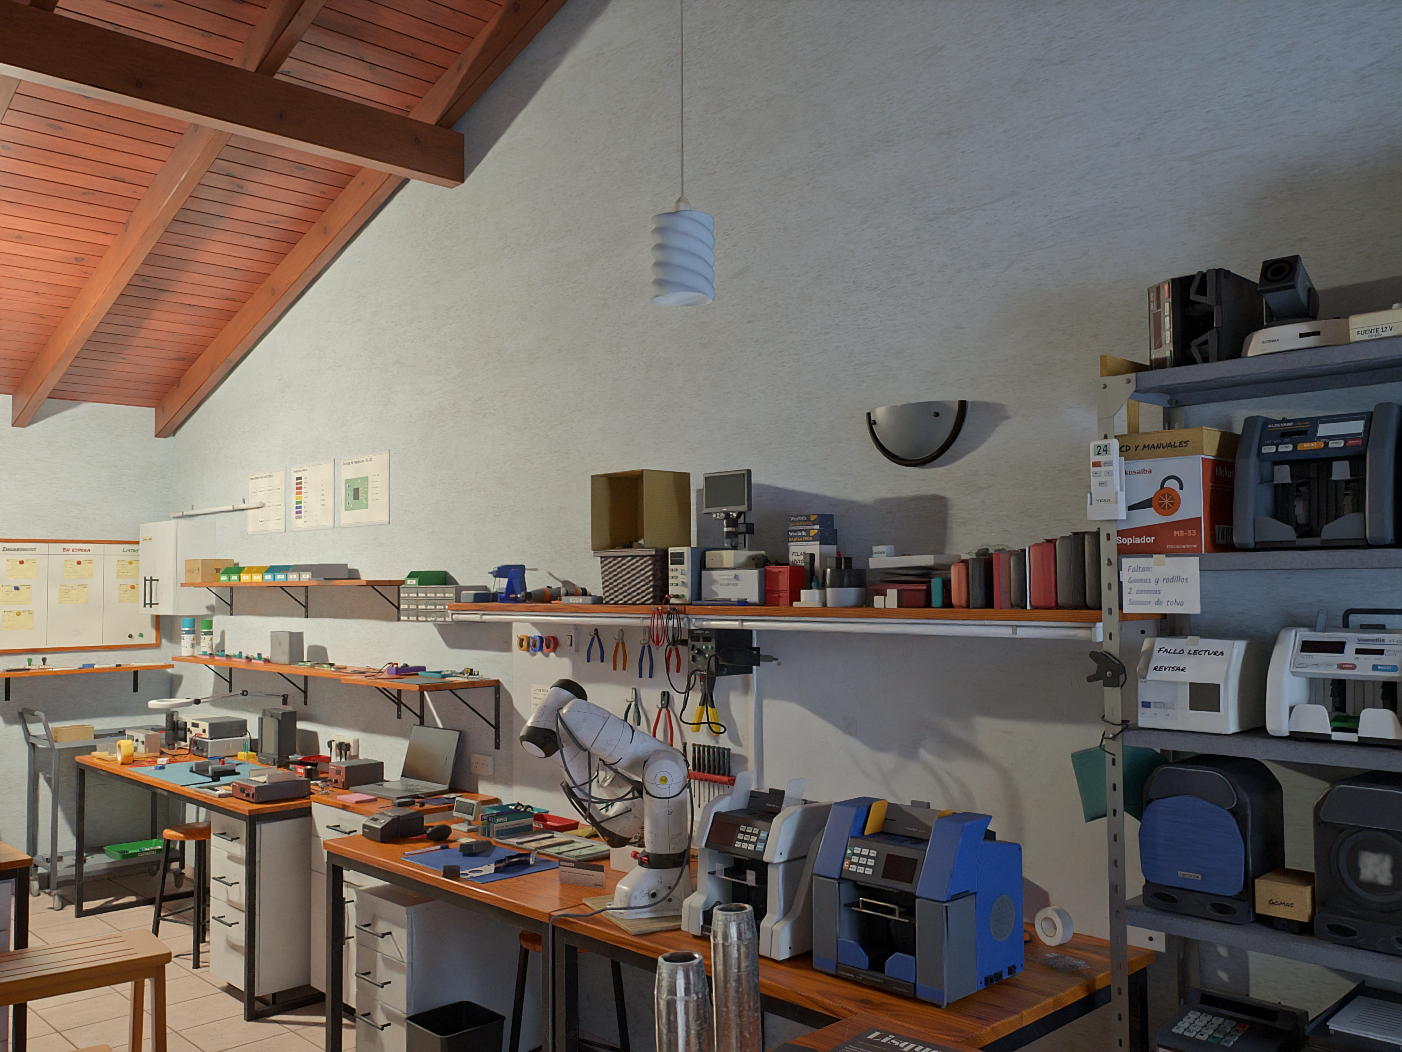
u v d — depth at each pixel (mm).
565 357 4296
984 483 3033
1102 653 2428
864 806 2566
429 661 4896
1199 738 2291
